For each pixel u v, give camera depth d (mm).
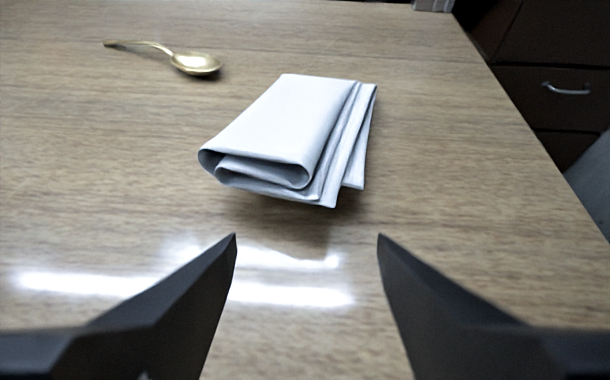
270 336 221
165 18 581
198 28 556
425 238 278
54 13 582
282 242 272
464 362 68
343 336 222
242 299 238
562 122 1054
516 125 392
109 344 56
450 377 74
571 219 297
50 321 224
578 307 241
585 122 1050
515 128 388
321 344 218
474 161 346
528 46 862
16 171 318
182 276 89
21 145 344
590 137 1098
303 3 650
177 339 80
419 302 88
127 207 292
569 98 982
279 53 502
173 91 422
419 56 508
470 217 295
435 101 423
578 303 243
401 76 464
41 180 311
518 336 53
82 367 50
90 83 429
